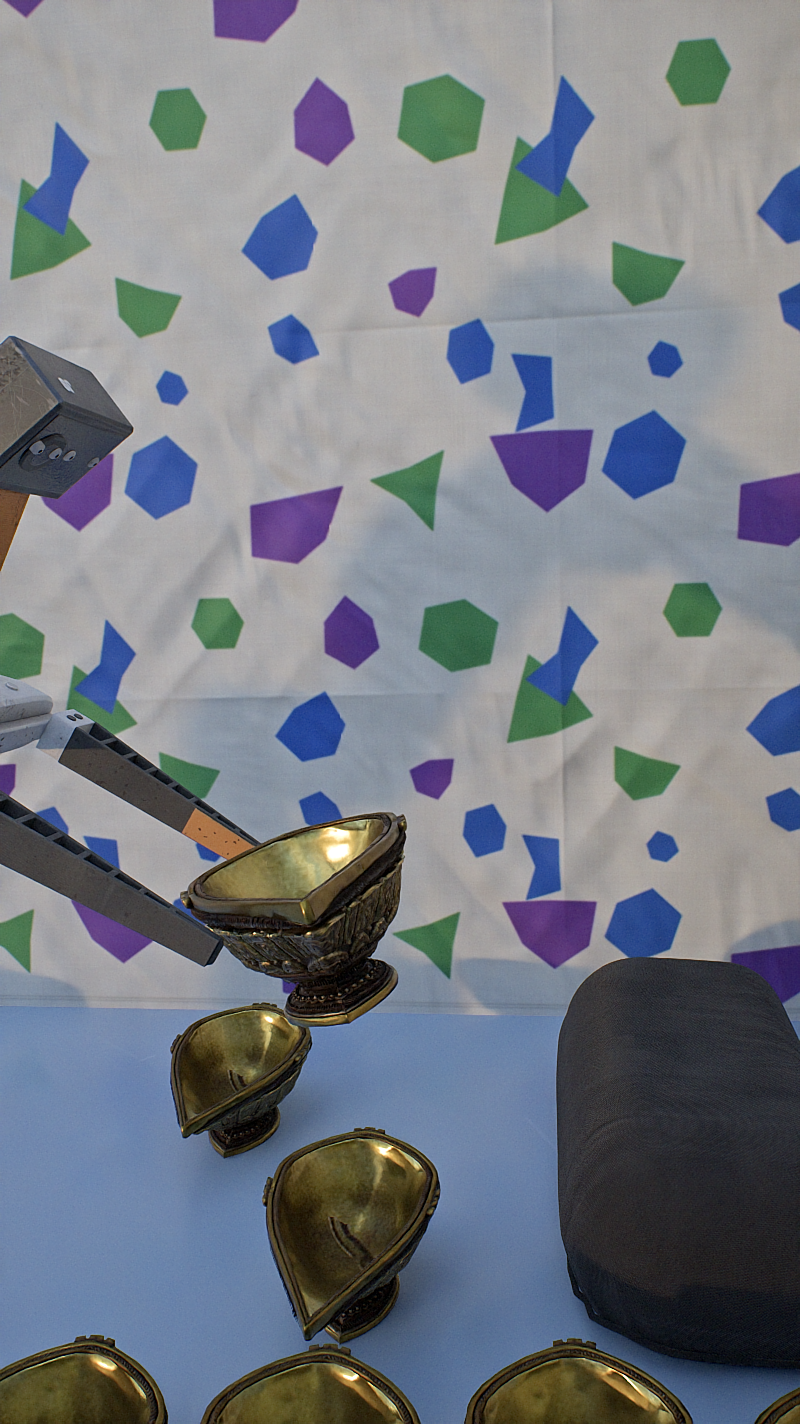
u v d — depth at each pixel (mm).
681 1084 601
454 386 797
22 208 808
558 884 866
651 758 836
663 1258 518
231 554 843
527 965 884
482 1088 791
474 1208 663
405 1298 594
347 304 794
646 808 845
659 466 791
